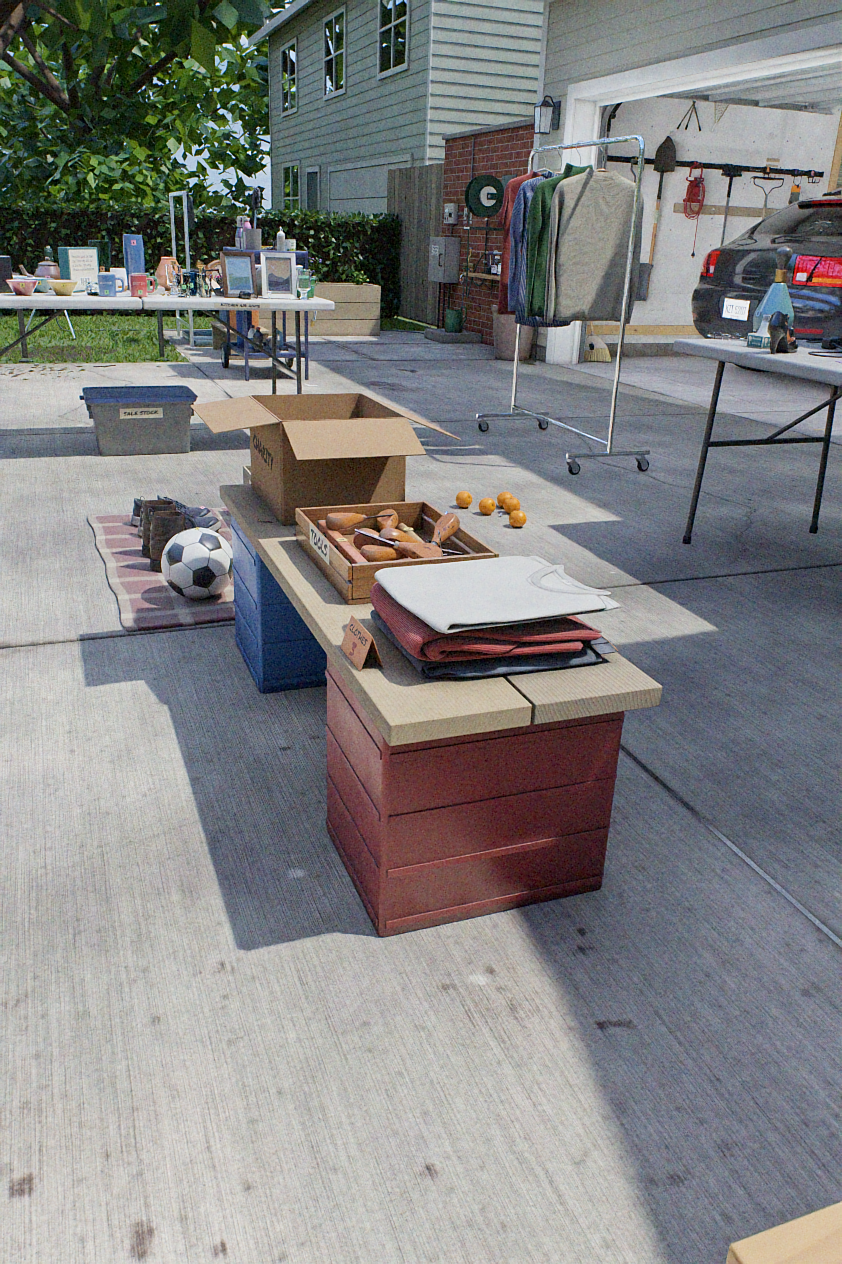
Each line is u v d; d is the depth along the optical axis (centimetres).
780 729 231.8
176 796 195.0
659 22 686.9
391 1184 117.4
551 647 152.0
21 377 691.2
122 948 153.7
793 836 190.0
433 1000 145.9
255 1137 122.7
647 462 482.8
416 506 217.8
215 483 430.1
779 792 205.1
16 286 426.4
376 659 154.5
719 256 795.3
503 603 153.3
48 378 691.4
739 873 178.1
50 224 1092.3
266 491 235.6
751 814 196.8
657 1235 112.5
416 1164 120.0
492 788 154.6
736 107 901.4
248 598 240.3
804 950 159.3
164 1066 132.5
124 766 204.9
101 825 184.7
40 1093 127.6
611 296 478.1
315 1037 138.3
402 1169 119.3
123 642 264.9
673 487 455.6
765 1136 125.6
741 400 717.7
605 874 176.4
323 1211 113.8
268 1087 129.9
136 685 240.7
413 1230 112.0
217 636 271.2
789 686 254.6
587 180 451.9
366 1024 140.9
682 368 885.3
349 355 880.8
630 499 431.5
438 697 144.0
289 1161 119.7
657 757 217.0
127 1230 110.7
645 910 167.3
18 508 382.0
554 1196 116.7
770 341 322.0
